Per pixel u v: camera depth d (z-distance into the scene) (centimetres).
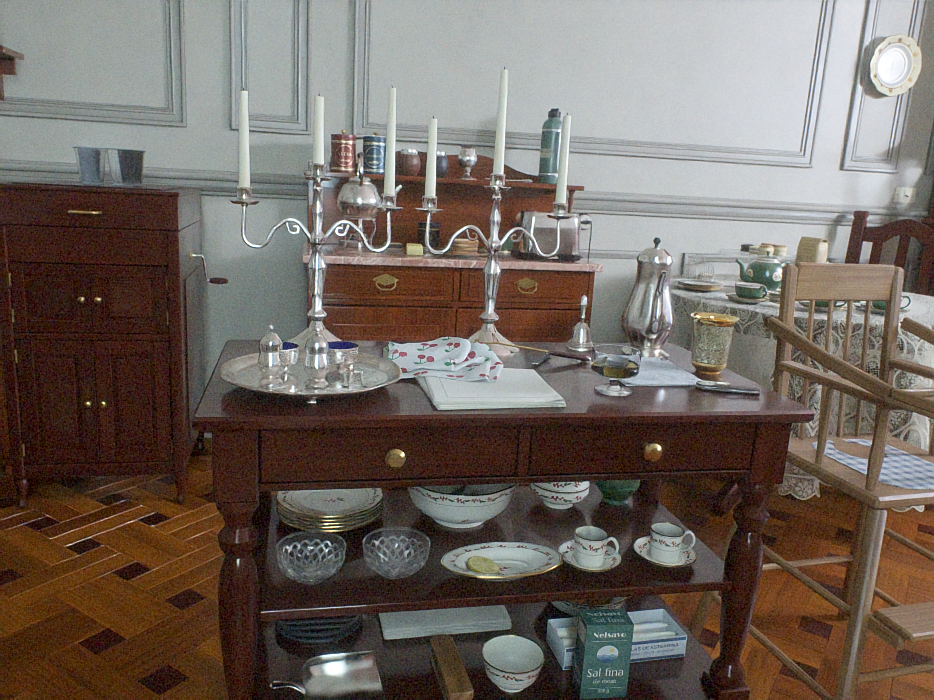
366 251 282.6
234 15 282.5
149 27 278.5
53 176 281.8
